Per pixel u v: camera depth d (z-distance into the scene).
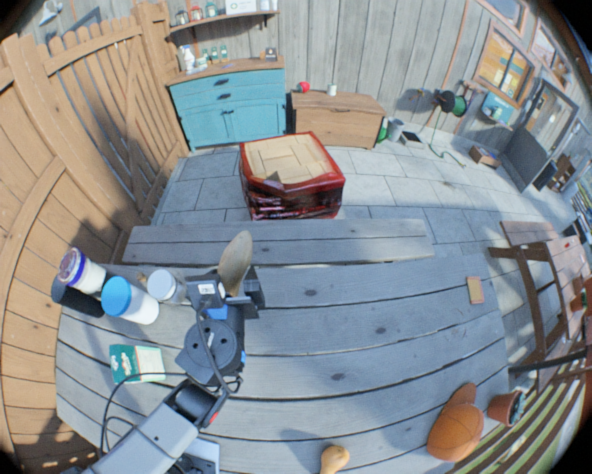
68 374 0.333
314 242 0.976
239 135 1.948
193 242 0.997
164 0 0.816
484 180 1.953
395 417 0.339
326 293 0.539
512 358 0.789
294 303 0.527
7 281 0.244
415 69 1.550
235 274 0.376
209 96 1.528
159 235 1.010
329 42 1.455
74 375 0.338
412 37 1.207
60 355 0.361
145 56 0.999
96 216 0.888
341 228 1.016
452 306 0.488
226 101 1.597
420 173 1.911
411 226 1.018
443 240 1.459
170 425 0.144
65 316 0.451
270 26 1.308
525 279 0.860
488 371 0.342
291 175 1.198
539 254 0.739
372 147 2.040
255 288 0.303
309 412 0.372
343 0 1.002
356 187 1.767
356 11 1.095
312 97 1.749
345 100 1.736
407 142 2.119
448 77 1.496
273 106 1.686
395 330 0.472
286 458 0.299
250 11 1.019
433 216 1.596
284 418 0.365
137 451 0.093
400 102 1.984
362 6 1.030
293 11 1.161
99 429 0.253
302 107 1.664
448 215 1.604
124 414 0.316
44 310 0.444
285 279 0.563
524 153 1.645
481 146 2.266
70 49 0.312
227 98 1.571
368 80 1.804
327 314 0.509
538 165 1.360
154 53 1.051
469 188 1.834
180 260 0.931
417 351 0.433
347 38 1.390
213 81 1.403
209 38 1.350
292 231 1.011
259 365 0.441
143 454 0.094
